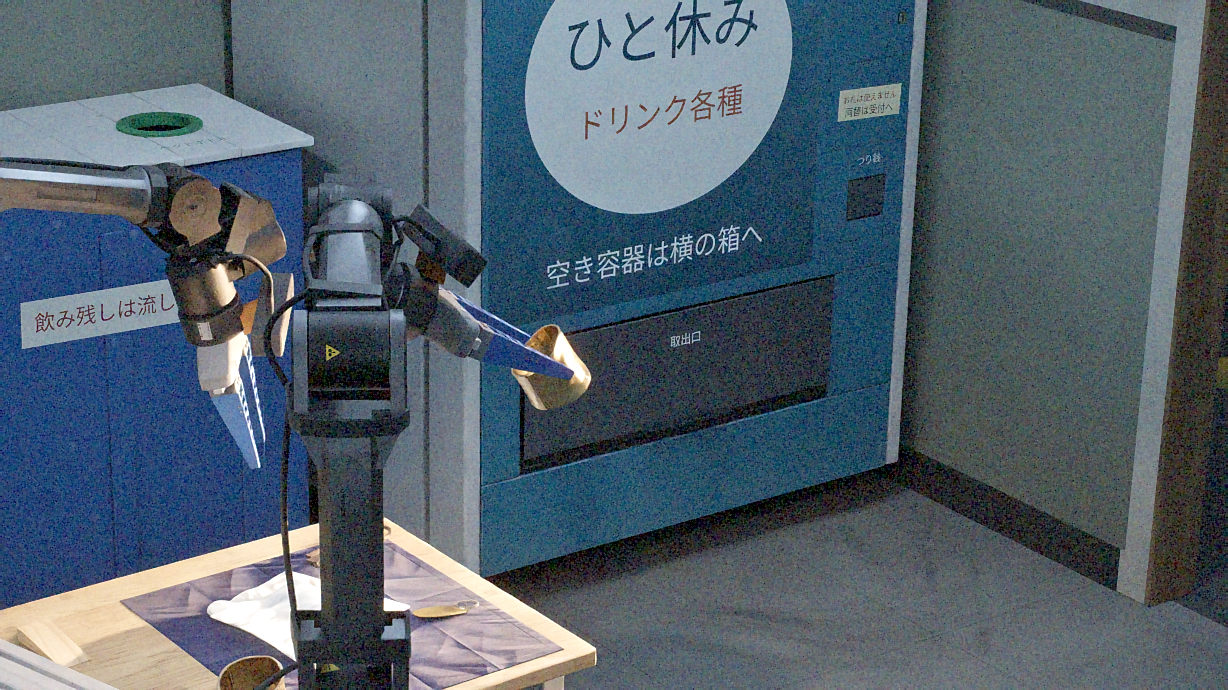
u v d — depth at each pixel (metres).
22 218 3.695
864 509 4.440
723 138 3.984
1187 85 3.834
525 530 3.984
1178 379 3.976
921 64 4.185
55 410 3.818
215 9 4.240
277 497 4.097
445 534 3.963
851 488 4.524
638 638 3.963
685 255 4.009
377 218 2.132
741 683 3.832
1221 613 4.089
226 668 2.334
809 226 4.145
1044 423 4.220
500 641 2.489
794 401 4.247
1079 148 4.039
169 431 3.944
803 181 4.108
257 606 2.507
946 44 4.242
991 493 4.355
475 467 3.889
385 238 2.161
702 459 4.158
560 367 2.311
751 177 4.041
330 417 4.201
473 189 3.735
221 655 2.449
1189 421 4.022
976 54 4.189
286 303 1.955
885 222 4.243
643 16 3.823
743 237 4.069
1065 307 4.130
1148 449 4.039
